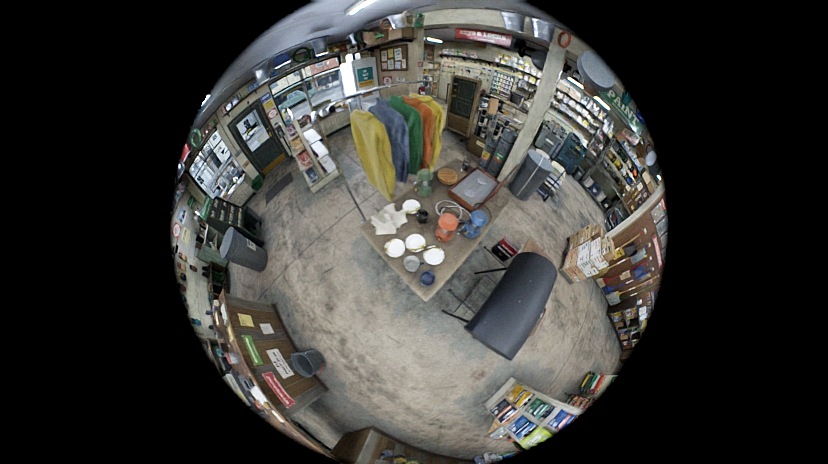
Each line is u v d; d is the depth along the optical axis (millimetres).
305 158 1715
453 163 1392
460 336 1296
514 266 855
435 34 1765
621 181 1293
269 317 1011
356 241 1816
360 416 651
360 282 1573
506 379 937
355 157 2665
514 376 938
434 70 3883
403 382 1014
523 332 533
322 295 1459
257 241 1572
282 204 2126
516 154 1751
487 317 673
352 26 724
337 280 1565
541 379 793
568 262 1453
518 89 2629
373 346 1225
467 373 1057
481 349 1200
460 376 1043
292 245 1745
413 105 895
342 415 601
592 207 2300
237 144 1337
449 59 3134
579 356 759
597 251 935
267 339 724
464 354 1186
